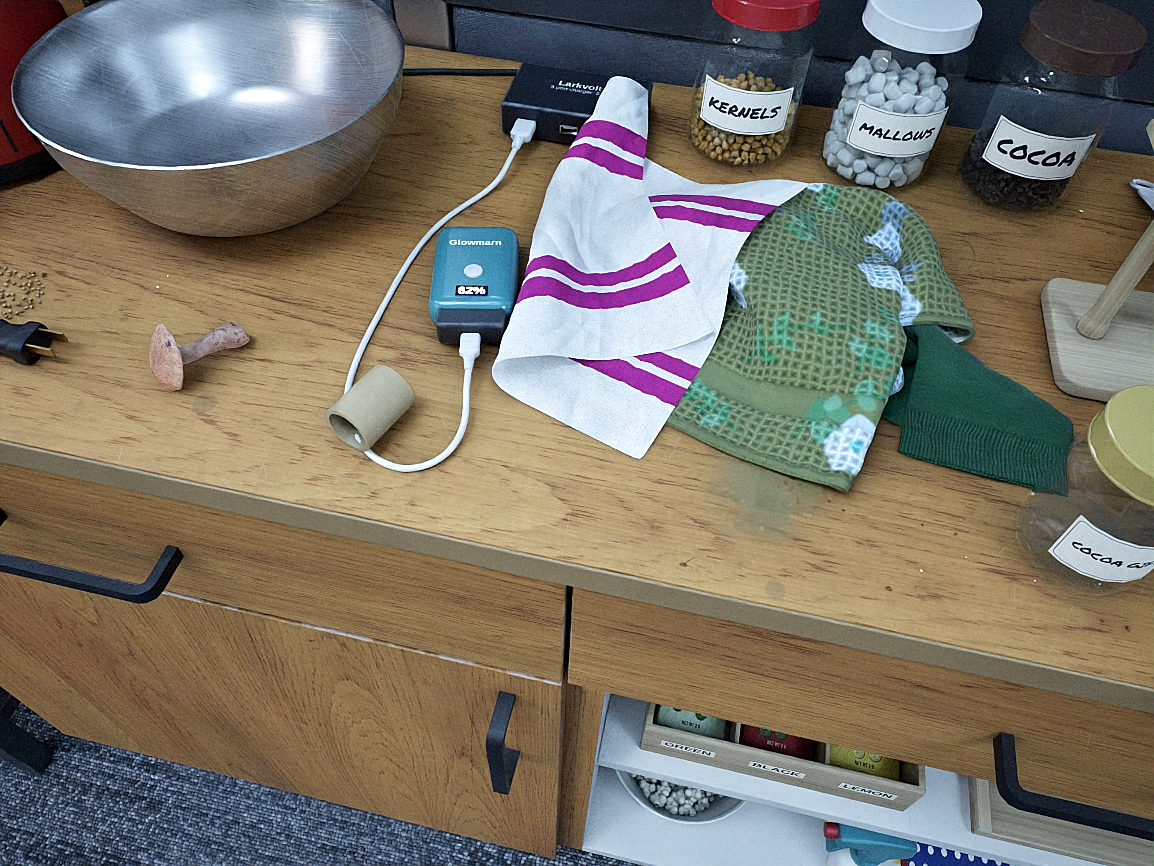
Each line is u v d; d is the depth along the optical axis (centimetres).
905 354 52.8
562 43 73.7
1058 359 52.9
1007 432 49.7
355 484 46.8
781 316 50.7
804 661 47.6
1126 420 38.7
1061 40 54.4
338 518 46.0
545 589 47.9
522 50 75.0
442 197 62.9
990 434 49.8
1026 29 56.8
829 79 71.0
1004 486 48.2
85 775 114.4
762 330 51.3
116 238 58.8
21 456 48.7
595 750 72.9
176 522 51.9
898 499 47.4
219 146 65.1
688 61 72.5
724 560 44.6
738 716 55.7
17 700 107.0
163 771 115.0
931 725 50.4
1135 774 49.4
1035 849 77.2
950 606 43.4
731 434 49.4
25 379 50.7
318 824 111.5
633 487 47.3
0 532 59.6
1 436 48.1
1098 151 69.4
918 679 46.3
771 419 49.8
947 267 59.8
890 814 78.7
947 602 43.5
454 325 51.8
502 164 65.6
